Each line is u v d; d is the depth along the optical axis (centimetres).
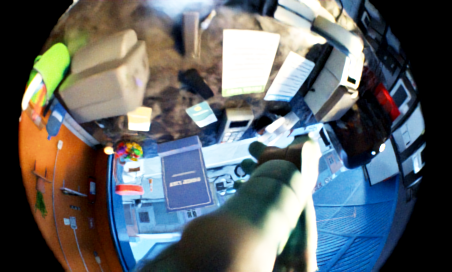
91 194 107.3
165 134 34.6
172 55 16.3
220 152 323.8
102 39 6.4
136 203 259.9
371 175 105.3
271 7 10.1
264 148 8.3
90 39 6.5
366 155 26.2
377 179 89.4
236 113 31.4
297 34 15.5
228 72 22.3
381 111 26.1
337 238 71.3
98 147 164.3
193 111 29.6
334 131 40.8
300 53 19.7
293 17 9.9
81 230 59.5
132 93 10.8
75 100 6.8
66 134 81.1
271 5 9.8
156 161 275.7
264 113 38.2
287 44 17.8
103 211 115.2
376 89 33.8
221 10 11.3
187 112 29.3
